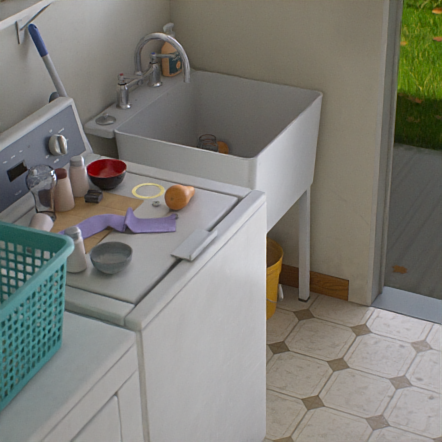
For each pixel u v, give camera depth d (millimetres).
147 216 2847
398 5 3552
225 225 2801
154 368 2550
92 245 2715
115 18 3543
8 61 3074
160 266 2631
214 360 2876
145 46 3760
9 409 2173
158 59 3863
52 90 3304
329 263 4060
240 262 2894
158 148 3387
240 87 3825
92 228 2783
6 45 3050
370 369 3731
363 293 4051
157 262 2647
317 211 3975
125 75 3543
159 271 2611
